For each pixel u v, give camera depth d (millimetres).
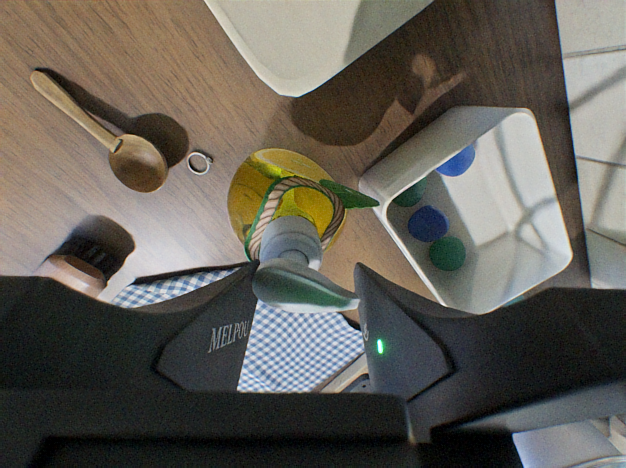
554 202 212
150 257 272
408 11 146
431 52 218
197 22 192
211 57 202
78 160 224
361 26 147
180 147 228
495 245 306
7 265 258
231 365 100
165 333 56
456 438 63
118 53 194
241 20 140
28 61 190
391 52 215
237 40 143
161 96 210
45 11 180
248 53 146
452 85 232
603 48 201
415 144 227
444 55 220
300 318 335
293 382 391
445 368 55
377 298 102
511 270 274
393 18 147
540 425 52
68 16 182
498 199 285
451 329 54
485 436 64
